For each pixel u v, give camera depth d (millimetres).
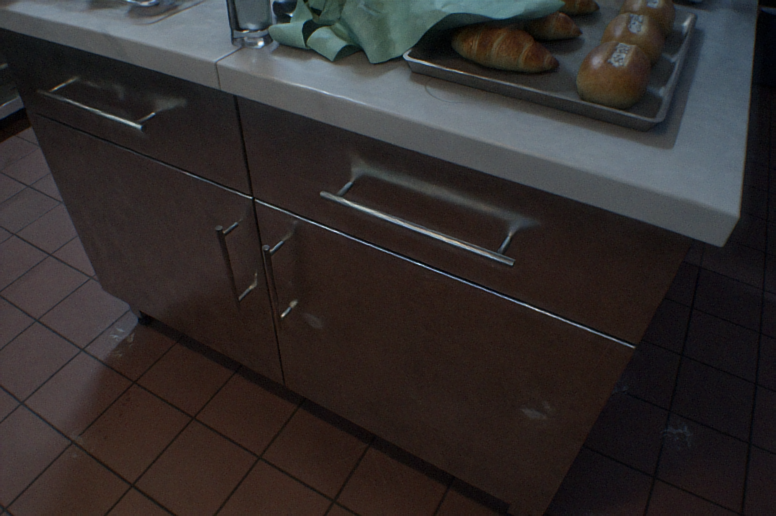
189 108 807
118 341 1494
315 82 652
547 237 629
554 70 682
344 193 719
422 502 1192
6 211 1896
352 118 633
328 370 1074
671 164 537
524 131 577
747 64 726
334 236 817
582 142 563
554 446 858
